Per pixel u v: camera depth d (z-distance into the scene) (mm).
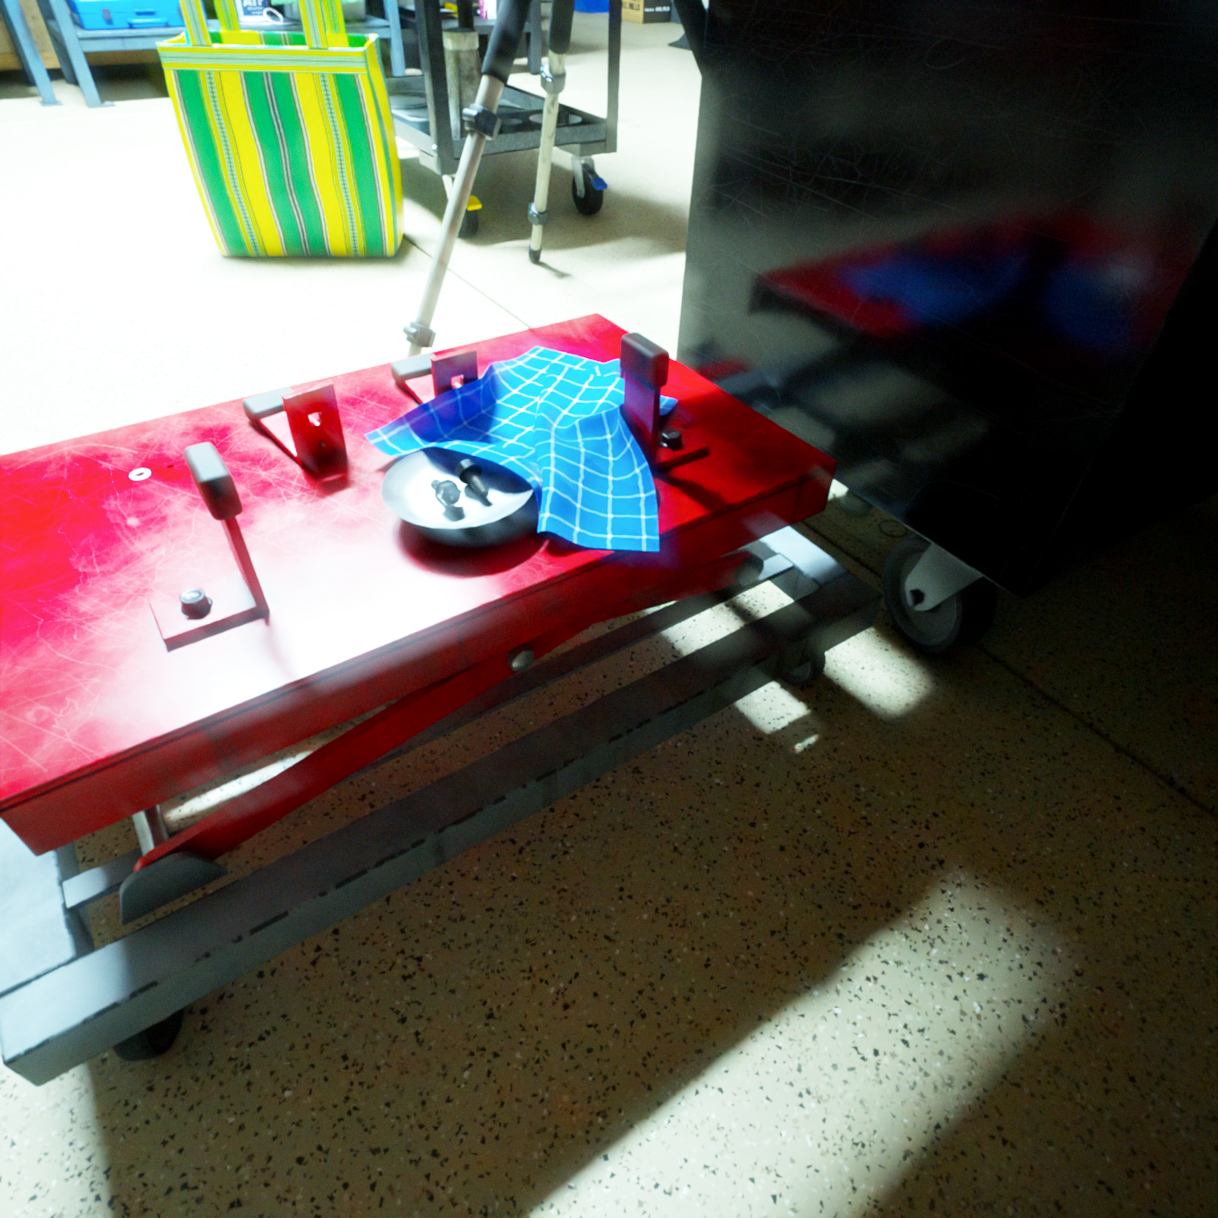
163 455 562
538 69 3264
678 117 2754
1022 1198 474
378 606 452
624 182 2111
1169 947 592
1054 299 515
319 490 536
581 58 3657
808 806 674
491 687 538
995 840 655
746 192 700
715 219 744
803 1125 498
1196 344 511
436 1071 514
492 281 1548
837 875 627
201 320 1368
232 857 621
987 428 590
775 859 636
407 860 502
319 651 424
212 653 420
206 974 451
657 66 3559
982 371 576
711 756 710
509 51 968
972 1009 554
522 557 489
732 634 649
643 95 3034
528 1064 519
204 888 601
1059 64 464
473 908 597
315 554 485
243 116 1427
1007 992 563
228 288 1478
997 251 535
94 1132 483
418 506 502
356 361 1270
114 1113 491
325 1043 524
